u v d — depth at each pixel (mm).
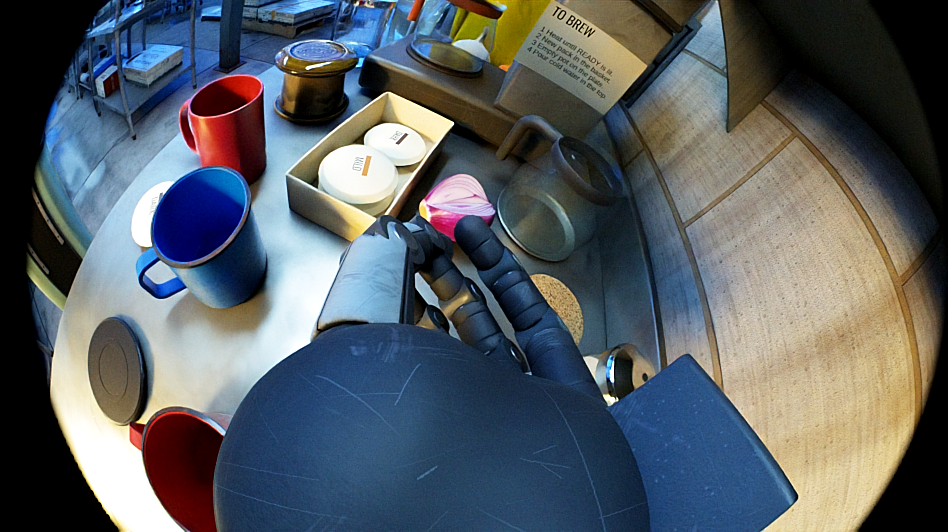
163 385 103
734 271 223
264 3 1451
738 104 230
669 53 410
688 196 317
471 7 306
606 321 357
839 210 112
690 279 276
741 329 193
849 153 96
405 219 300
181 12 1171
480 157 419
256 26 1576
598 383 156
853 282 90
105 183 470
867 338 63
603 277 401
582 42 282
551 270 362
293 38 1789
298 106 284
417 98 381
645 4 218
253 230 162
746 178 232
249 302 182
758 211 209
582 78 322
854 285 88
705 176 295
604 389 151
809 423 88
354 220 231
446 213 263
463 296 123
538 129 320
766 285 182
